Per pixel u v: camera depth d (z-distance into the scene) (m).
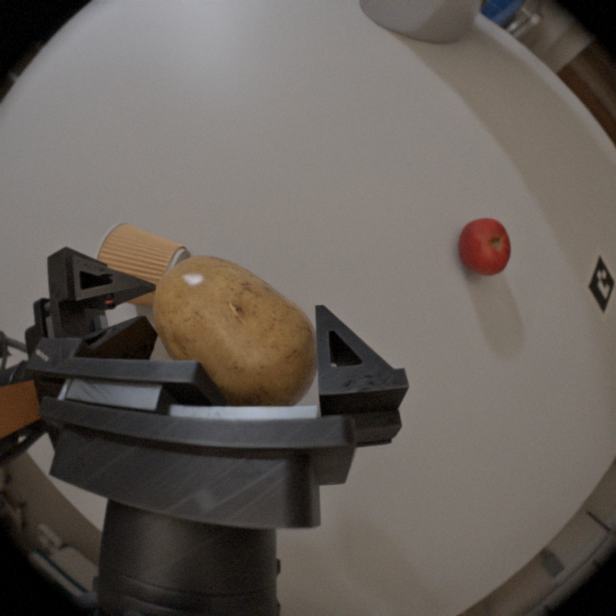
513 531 0.310
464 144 0.291
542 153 0.291
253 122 0.288
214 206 0.291
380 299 0.296
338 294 0.295
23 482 1.223
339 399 0.093
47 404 0.058
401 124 0.290
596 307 0.299
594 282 0.298
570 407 0.303
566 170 0.292
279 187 0.291
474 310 0.297
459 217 0.294
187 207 0.291
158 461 0.054
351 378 0.093
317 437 0.056
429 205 0.293
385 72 0.287
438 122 0.290
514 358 0.299
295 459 0.056
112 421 0.057
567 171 0.292
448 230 0.294
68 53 0.274
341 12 0.282
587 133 0.290
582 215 0.295
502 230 0.238
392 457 0.301
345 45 0.285
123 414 0.059
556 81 0.286
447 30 0.249
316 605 0.311
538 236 0.295
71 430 0.057
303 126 0.289
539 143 0.291
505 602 0.842
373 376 0.093
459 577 0.313
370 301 0.296
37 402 0.099
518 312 0.298
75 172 0.286
